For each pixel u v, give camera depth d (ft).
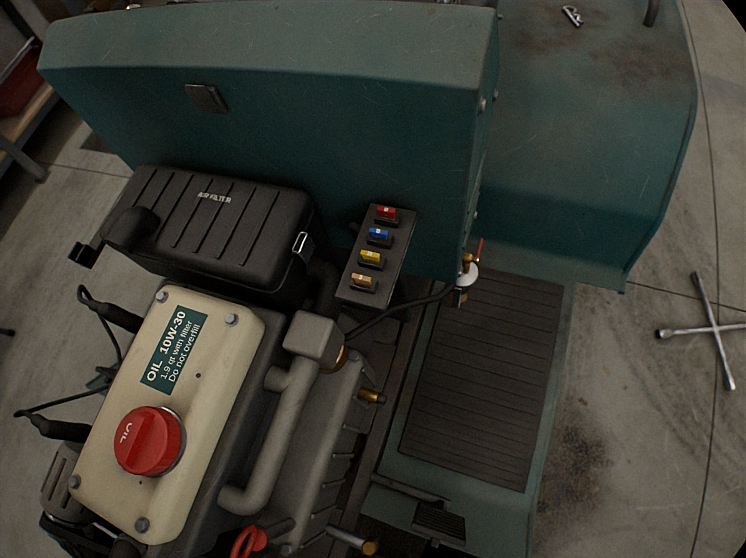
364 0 0.941
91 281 4.831
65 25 1.244
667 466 3.023
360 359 2.044
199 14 1.062
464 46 0.857
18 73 5.810
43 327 4.681
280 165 1.411
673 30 2.190
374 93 0.966
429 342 2.648
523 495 2.205
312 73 0.971
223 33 1.040
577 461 3.182
